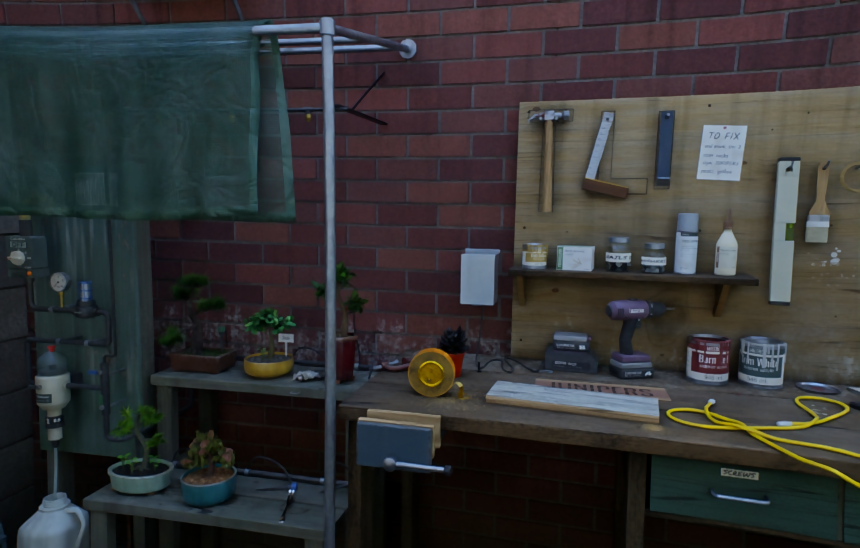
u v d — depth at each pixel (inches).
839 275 70.72
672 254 74.60
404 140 83.01
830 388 70.13
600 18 75.46
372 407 60.70
